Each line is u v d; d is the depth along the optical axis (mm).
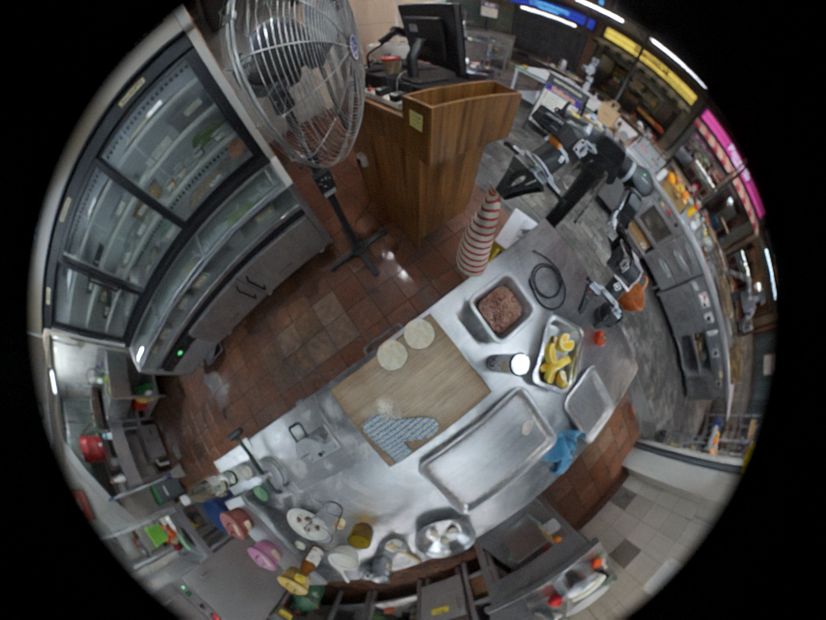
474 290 625
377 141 903
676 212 634
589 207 1580
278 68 195
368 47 537
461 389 547
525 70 1335
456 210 1518
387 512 495
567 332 573
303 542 460
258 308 1567
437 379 557
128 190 277
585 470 1073
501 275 562
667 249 921
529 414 534
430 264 1535
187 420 1385
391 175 1083
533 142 1815
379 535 471
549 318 552
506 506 467
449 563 982
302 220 1150
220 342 1534
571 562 279
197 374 1487
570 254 629
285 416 573
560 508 1014
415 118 565
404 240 1590
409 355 576
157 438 1251
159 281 757
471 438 535
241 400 1411
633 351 1243
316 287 1561
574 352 531
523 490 475
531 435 518
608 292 390
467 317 610
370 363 578
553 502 1045
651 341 1227
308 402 580
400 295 1502
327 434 545
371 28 530
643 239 1212
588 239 1503
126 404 797
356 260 1583
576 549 338
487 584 437
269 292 1467
